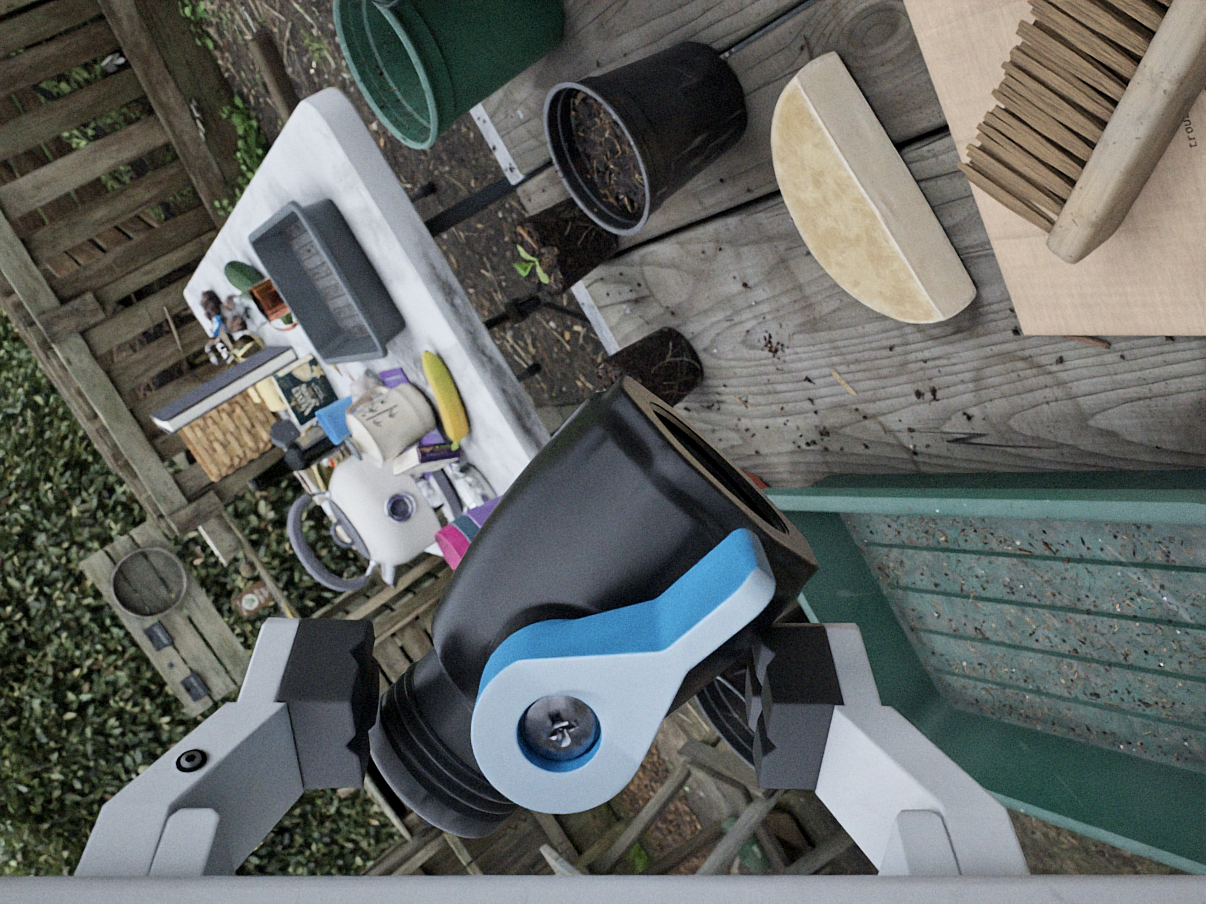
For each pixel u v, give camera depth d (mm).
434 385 1496
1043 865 2572
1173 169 426
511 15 672
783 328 704
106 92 3981
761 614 150
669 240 754
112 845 123
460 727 156
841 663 152
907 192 538
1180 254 444
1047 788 685
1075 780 675
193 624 6508
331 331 1829
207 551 6573
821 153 537
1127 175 407
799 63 559
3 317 8471
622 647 123
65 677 6241
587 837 6097
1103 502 484
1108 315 490
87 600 6302
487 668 139
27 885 112
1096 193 417
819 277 645
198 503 4703
